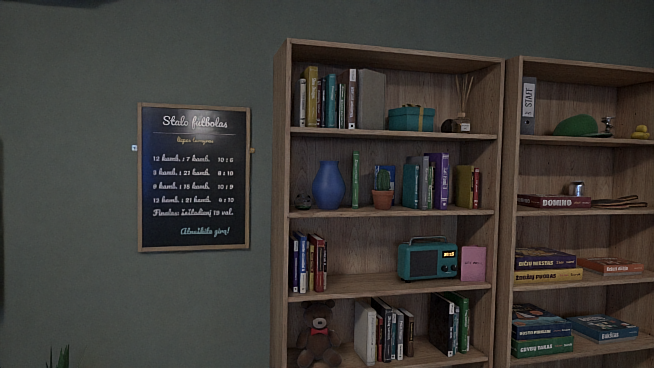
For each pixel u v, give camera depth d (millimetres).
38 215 1664
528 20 2187
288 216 1610
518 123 1779
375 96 1791
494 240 1850
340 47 1626
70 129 1676
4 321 1654
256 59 1846
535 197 1978
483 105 1923
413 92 2020
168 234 1778
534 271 1894
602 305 2387
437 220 2090
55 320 1699
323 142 1920
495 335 1898
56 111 1660
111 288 1746
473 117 1993
